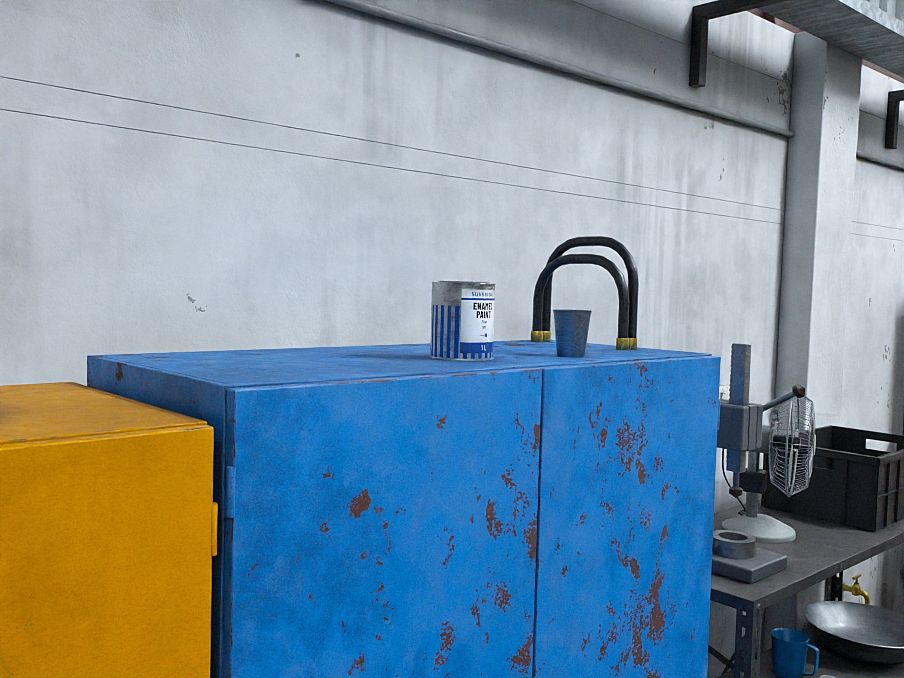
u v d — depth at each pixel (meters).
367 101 1.805
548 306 1.944
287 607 1.044
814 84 2.996
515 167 2.124
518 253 2.151
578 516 1.424
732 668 2.775
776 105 2.995
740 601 1.906
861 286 3.583
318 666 1.082
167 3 1.501
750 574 1.995
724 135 2.777
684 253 2.664
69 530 0.862
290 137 1.684
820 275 3.049
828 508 2.571
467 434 1.235
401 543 1.162
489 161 2.064
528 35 2.125
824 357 3.115
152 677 0.932
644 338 2.548
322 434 1.062
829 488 2.567
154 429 0.932
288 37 1.667
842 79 3.061
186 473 0.943
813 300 3.025
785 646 2.688
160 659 0.937
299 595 1.055
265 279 1.666
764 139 2.954
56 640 0.861
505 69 2.078
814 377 3.070
